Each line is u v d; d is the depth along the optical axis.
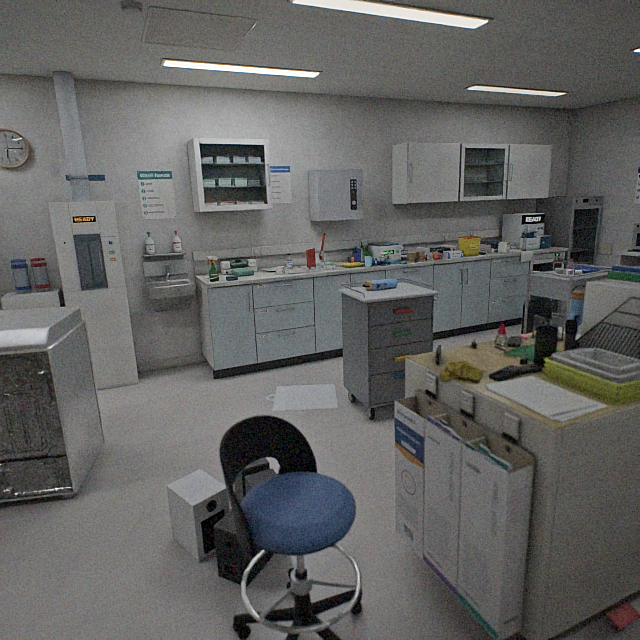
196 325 4.721
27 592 1.994
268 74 3.960
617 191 5.783
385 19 2.836
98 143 4.040
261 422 1.723
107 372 4.177
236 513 1.449
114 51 3.243
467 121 5.533
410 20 2.866
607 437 1.460
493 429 1.578
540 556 1.463
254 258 4.821
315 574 2.036
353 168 5.062
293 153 4.758
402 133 5.216
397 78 4.242
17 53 3.214
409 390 2.015
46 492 2.585
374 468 2.822
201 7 2.572
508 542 1.454
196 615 1.854
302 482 1.668
